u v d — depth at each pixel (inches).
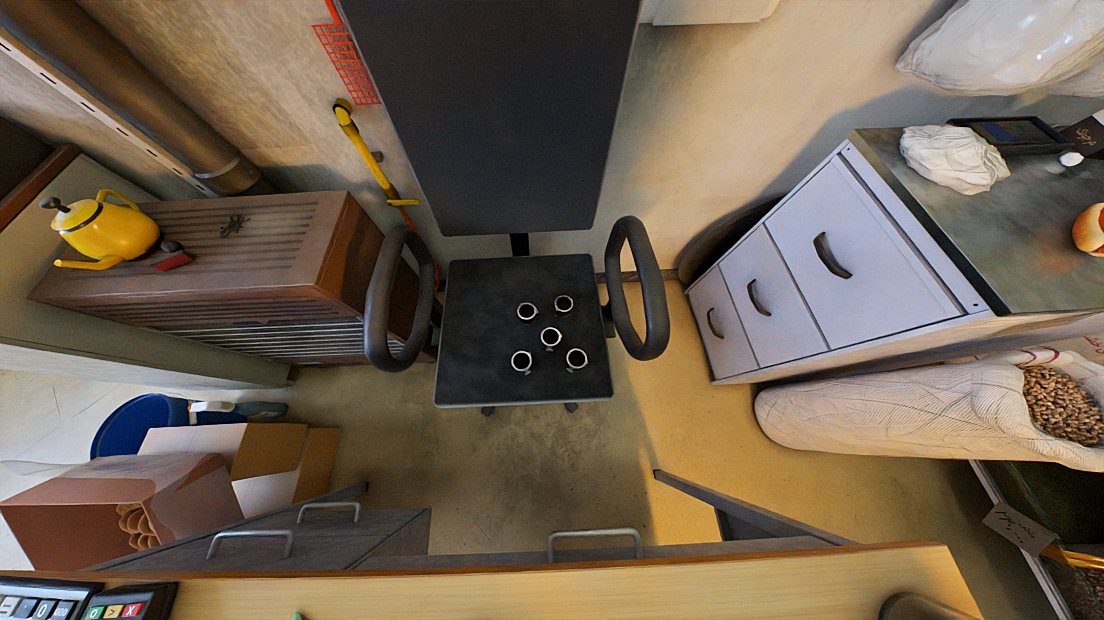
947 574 10.97
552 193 23.58
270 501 32.37
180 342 29.68
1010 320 16.25
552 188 23.14
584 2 13.56
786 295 28.82
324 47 17.93
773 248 30.01
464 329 28.08
